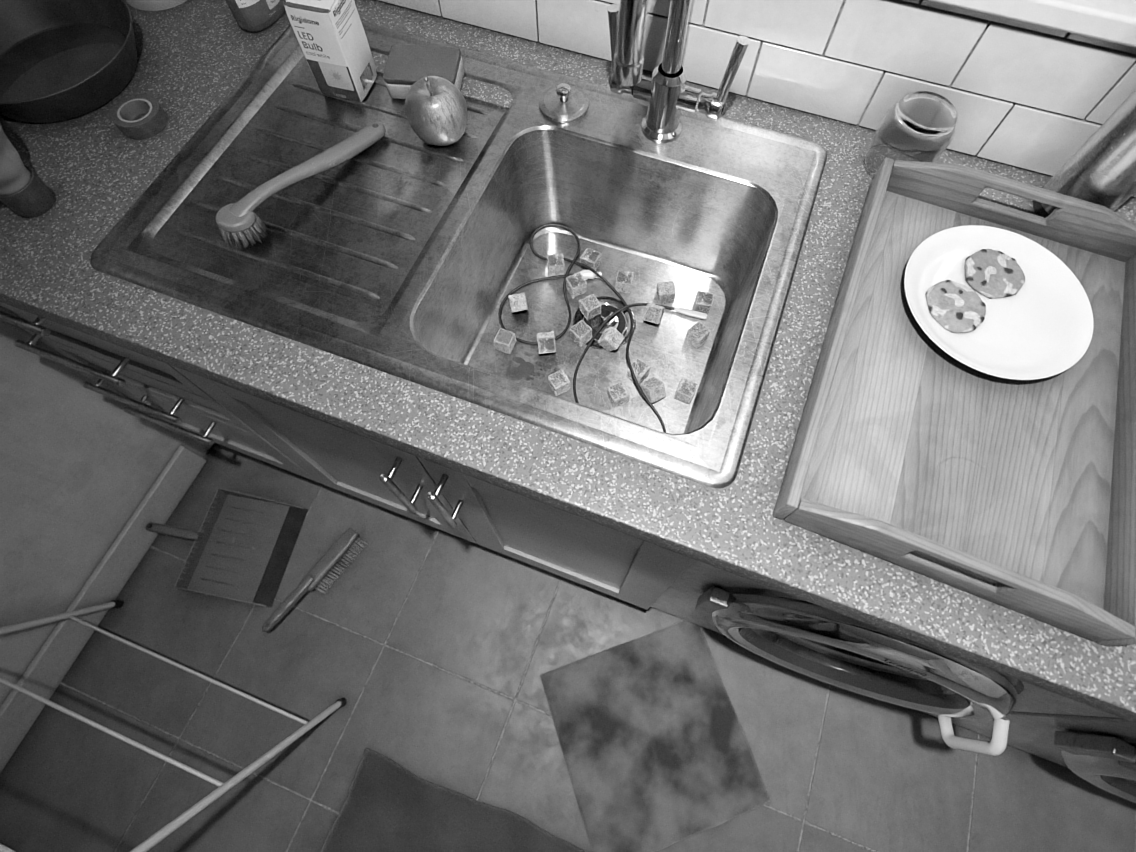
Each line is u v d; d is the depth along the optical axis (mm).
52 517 1215
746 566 564
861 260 650
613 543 883
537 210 900
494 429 617
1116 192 655
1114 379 635
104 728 999
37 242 708
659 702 1344
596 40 816
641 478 597
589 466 602
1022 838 1248
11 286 683
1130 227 660
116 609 1416
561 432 614
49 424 1145
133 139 774
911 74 712
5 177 668
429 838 1234
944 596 554
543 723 1326
